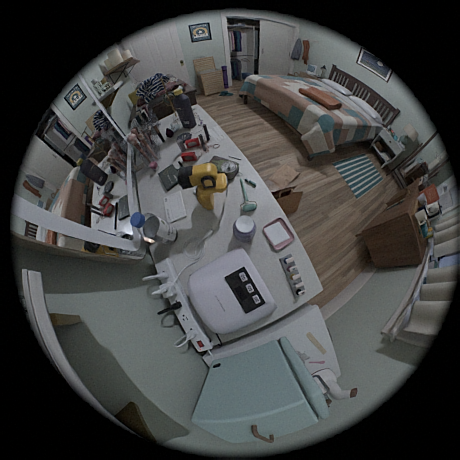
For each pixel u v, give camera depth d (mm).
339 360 369
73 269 125
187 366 265
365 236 925
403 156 890
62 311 64
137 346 179
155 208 451
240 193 447
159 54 593
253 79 1104
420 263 336
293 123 1165
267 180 1294
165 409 86
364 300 670
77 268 136
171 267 379
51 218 69
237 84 2000
